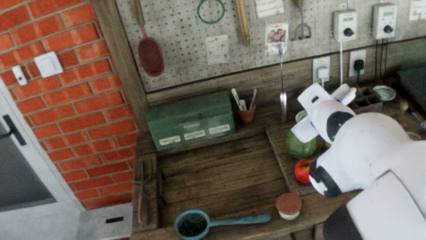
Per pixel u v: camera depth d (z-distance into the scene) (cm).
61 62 107.1
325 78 122.0
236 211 93.9
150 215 93.9
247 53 117.1
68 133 127.0
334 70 121.4
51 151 131.3
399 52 120.2
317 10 105.9
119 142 133.7
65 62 107.4
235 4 101.0
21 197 146.8
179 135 112.8
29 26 96.5
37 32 98.4
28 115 118.1
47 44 101.9
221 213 94.2
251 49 112.1
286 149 105.8
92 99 118.7
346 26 106.8
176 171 110.6
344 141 37.5
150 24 100.8
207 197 99.8
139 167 110.7
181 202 99.8
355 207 31.5
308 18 107.4
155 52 106.2
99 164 139.9
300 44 113.5
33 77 108.4
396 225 27.2
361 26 111.9
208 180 105.1
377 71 124.6
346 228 30.2
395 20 107.4
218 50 110.4
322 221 85.1
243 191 99.3
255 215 84.7
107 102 120.7
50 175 139.8
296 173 92.2
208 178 105.8
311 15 110.9
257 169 105.3
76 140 129.5
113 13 95.3
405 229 26.7
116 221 140.5
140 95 115.5
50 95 114.4
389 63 122.9
